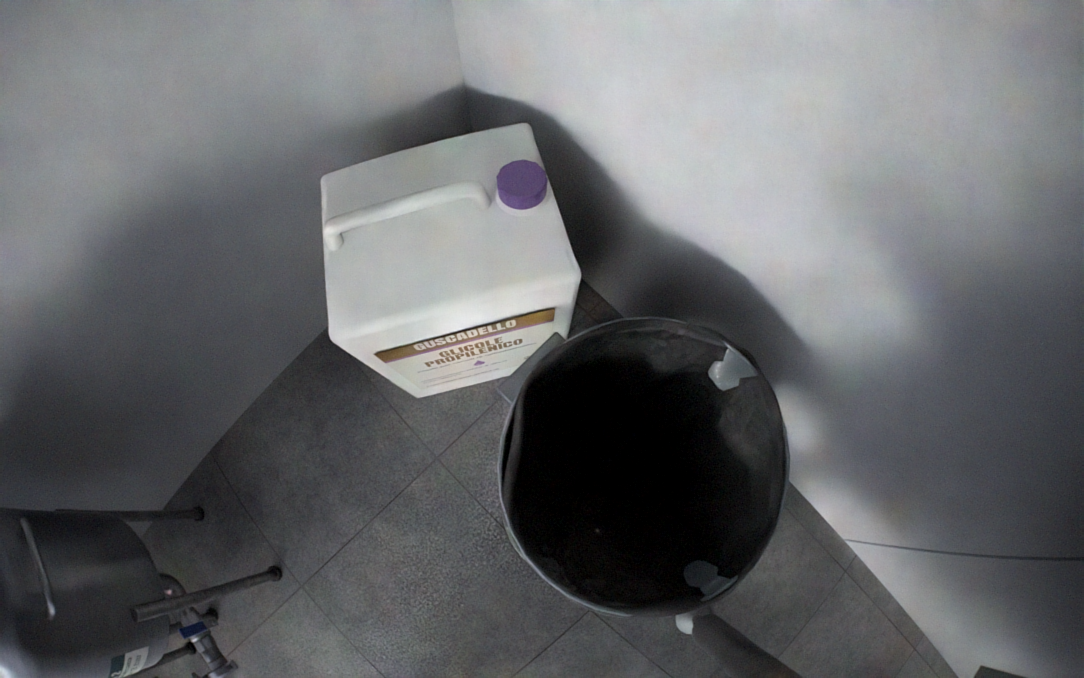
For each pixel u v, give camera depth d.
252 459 0.778
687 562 0.468
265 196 0.508
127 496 0.601
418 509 0.765
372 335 0.464
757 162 0.356
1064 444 0.198
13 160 0.166
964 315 0.261
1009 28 0.096
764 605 0.713
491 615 0.713
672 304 0.683
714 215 0.459
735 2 0.244
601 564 0.463
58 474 0.405
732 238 0.463
